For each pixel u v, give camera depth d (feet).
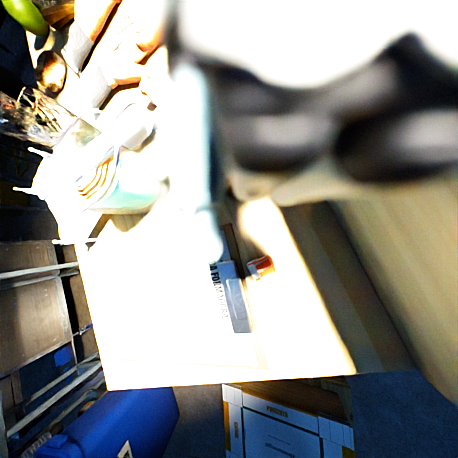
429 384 2.400
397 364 0.475
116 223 0.970
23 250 4.734
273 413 2.373
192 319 0.737
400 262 0.326
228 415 2.647
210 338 0.700
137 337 0.872
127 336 0.902
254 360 0.625
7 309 4.058
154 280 0.829
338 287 0.533
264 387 2.598
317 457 2.149
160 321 0.810
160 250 0.816
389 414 2.570
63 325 4.845
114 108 0.989
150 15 0.793
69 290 6.210
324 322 0.548
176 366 0.785
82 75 0.991
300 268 0.578
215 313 0.692
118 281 0.936
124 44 0.842
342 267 0.530
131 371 0.906
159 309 0.814
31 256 4.832
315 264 0.560
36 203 7.355
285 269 0.598
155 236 0.848
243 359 0.642
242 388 2.598
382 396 2.606
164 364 0.814
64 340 4.735
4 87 6.173
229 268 0.642
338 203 0.472
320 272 0.554
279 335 0.603
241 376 0.658
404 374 2.507
